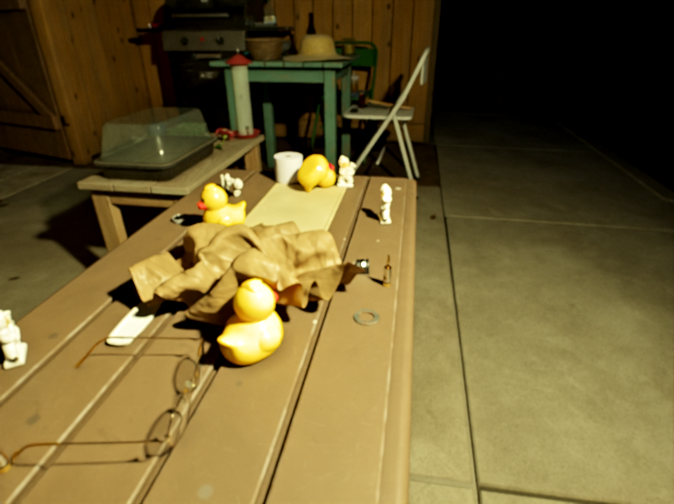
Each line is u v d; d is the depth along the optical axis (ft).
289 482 1.112
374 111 7.777
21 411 1.308
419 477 3.062
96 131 10.270
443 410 3.585
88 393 1.378
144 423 1.275
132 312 1.735
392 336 1.643
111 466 1.147
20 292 5.150
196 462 1.162
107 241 4.655
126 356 1.536
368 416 1.304
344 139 9.096
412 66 10.718
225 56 9.454
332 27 10.599
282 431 1.285
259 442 1.220
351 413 1.314
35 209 7.507
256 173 3.430
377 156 10.488
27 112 9.673
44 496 1.067
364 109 7.960
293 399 1.396
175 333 1.653
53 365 1.491
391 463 1.190
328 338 1.630
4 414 1.296
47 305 1.813
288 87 11.464
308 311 1.783
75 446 1.201
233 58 5.421
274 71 6.981
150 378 1.440
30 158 10.464
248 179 3.378
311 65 6.627
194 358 1.529
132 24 11.209
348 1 10.260
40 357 1.526
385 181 3.256
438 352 4.225
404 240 2.426
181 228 2.506
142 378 1.440
